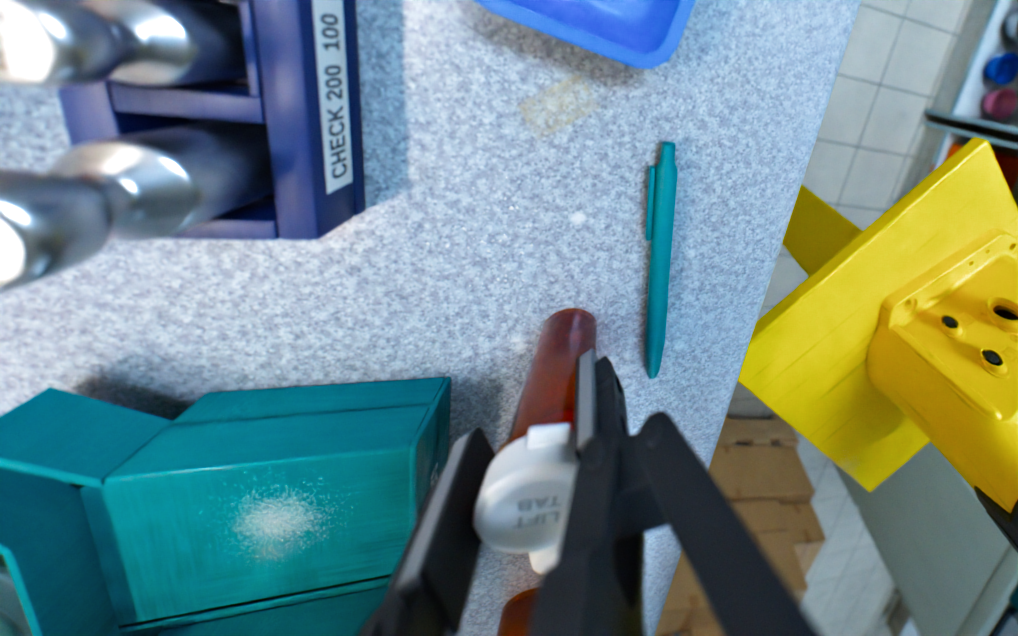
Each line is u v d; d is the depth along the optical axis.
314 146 0.094
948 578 0.922
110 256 0.106
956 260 0.279
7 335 0.105
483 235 0.130
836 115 1.216
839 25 0.141
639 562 0.072
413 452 0.118
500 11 0.093
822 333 0.274
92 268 0.106
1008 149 1.241
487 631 0.186
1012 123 1.244
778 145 0.149
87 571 0.113
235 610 0.133
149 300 0.111
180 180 0.077
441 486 0.091
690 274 0.156
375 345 0.132
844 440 0.317
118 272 0.107
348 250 0.121
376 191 0.118
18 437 0.094
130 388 0.116
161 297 0.112
